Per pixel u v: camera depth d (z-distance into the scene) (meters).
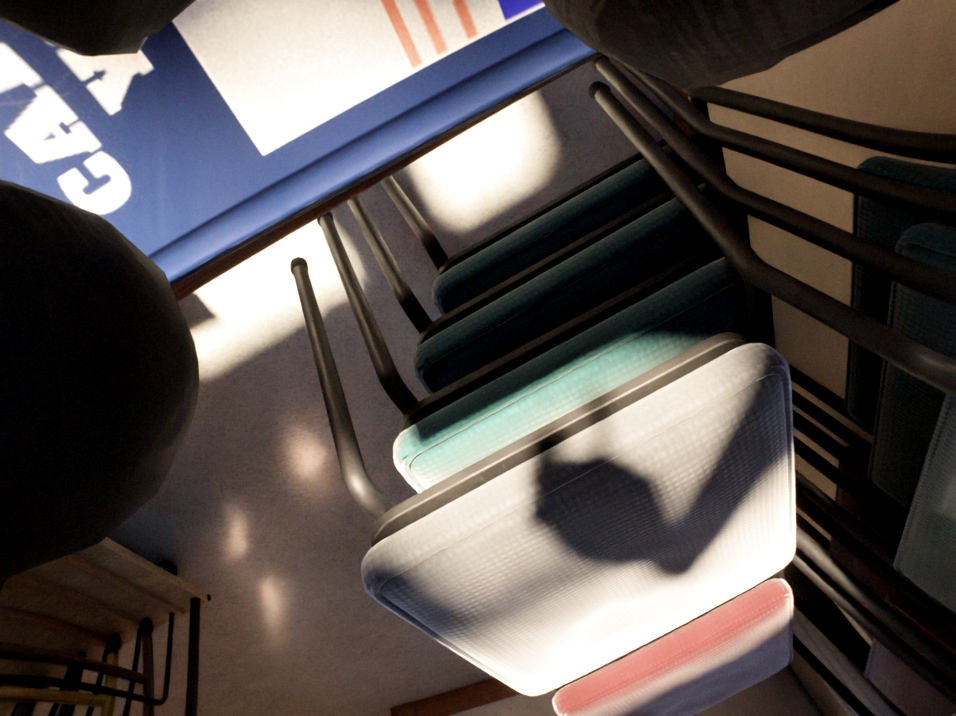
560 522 0.421
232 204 0.147
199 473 1.299
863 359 0.626
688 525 0.473
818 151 0.741
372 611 1.872
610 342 0.475
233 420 1.234
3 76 0.117
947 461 0.419
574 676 0.643
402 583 0.424
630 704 0.774
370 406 1.320
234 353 1.133
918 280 0.361
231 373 1.160
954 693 0.586
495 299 0.586
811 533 1.113
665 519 0.450
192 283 0.235
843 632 2.334
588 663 0.625
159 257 0.150
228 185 0.143
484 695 2.449
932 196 0.386
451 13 0.133
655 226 0.536
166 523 1.367
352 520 1.555
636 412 0.412
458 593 0.447
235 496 1.375
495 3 0.135
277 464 1.350
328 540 1.579
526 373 0.486
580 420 0.440
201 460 1.277
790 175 0.835
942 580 0.534
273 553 1.547
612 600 0.536
